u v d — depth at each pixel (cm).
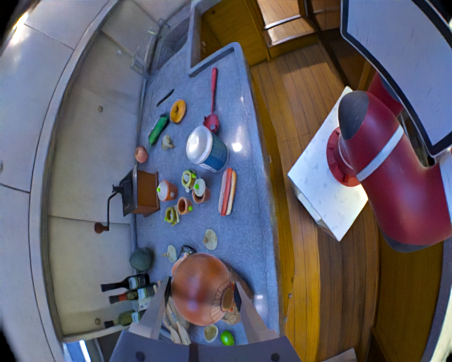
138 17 87.9
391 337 33.7
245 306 13.1
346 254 96.3
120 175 74.6
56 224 35.3
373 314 69.7
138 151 73.9
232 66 58.9
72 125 46.1
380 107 15.5
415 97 8.1
